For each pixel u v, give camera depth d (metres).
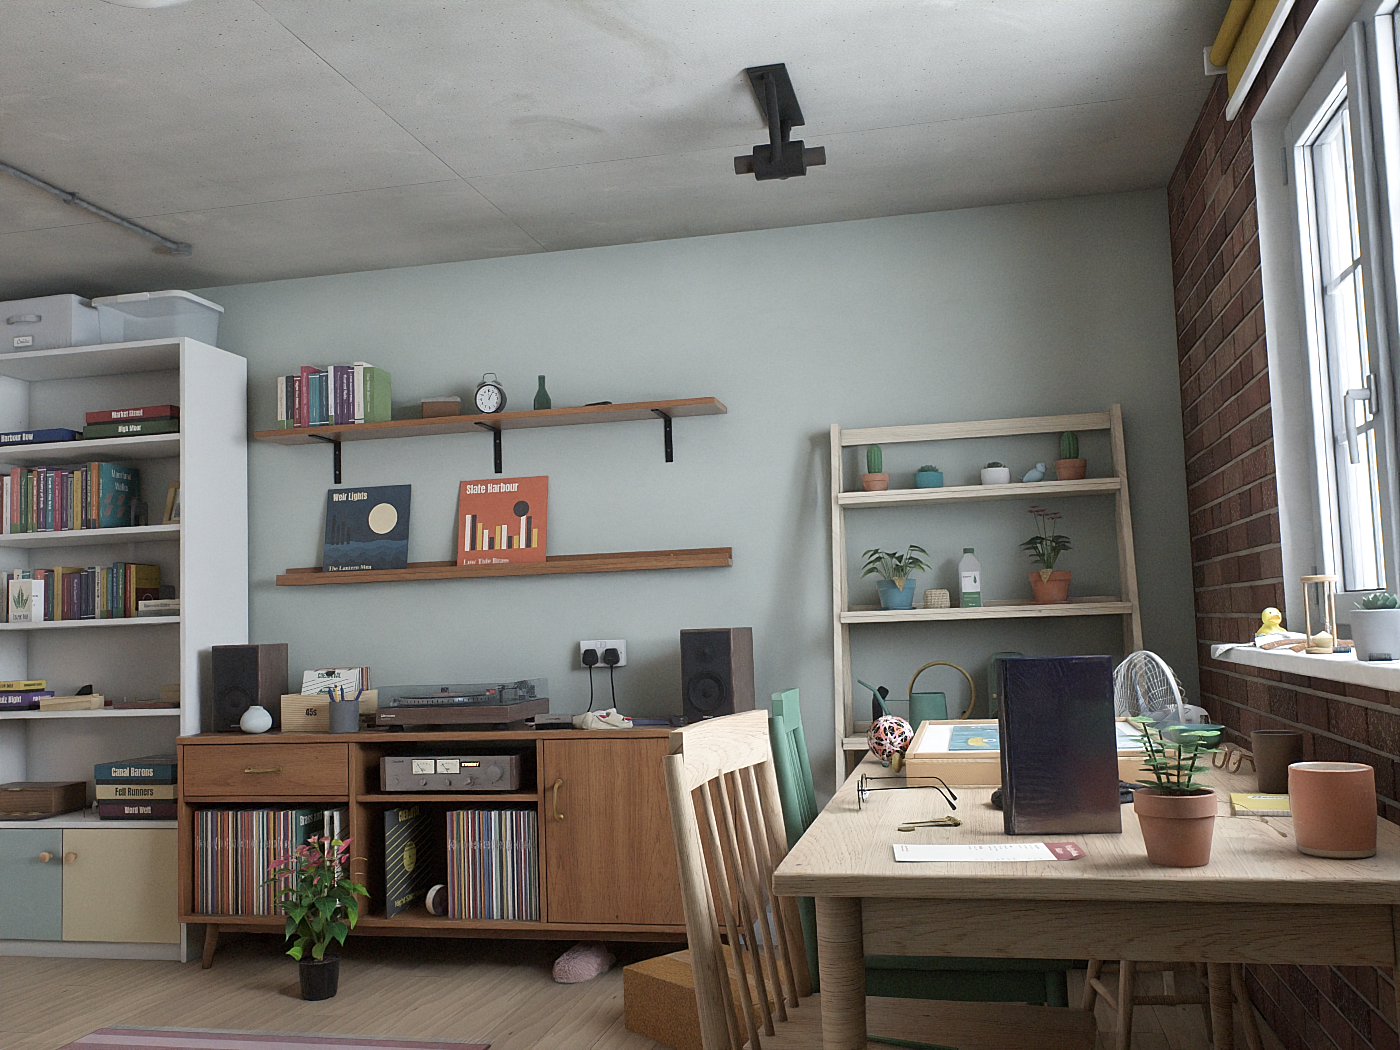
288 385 4.162
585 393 4.105
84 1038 3.137
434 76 2.827
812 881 1.313
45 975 3.777
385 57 2.725
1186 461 3.669
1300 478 2.582
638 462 4.048
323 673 3.968
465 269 4.231
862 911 1.355
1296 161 2.529
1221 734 2.276
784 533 3.926
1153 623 3.665
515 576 4.115
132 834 3.944
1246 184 2.726
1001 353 3.816
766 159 2.945
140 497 4.409
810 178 3.561
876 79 2.923
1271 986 2.892
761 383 3.976
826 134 3.243
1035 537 3.616
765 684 3.906
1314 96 2.364
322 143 3.187
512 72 2.820
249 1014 3.310
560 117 3.077
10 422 4.447
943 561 3.811
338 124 3.072
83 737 4.393
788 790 2.061
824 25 2.649
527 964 3.710
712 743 1.670
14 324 4.223
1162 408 3.701
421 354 4.245
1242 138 2.748
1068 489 3.547
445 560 4.174
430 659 4.161
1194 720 2.721
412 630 4.183
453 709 3.654
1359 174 2.126
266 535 4.328
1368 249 2.099
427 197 3.607
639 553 4.014
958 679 3.777
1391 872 1.218
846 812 1.719
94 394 4.480
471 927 3.563
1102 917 1.300
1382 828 1.456
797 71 2.866
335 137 3.151
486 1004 3.325
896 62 2.838
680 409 3.885
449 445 4.199
